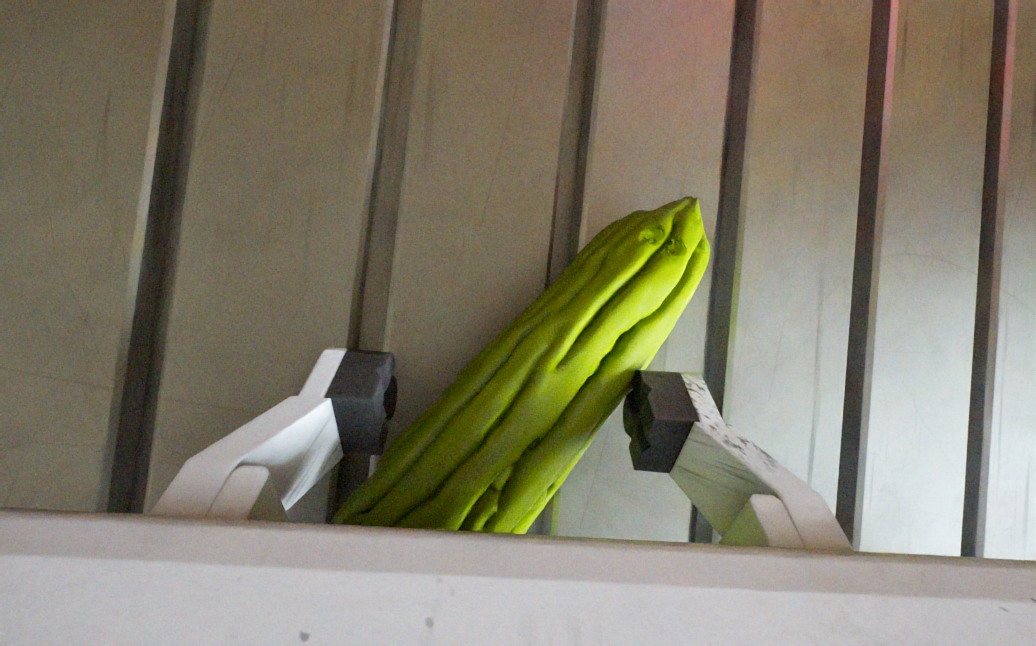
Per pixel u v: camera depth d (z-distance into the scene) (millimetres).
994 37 178
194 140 119
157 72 117
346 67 126
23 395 110
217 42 120
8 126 111
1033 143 173
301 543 58
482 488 93
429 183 130
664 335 110
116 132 115
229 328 119
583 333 102
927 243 163
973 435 171
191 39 128
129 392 118
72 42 113
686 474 98
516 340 104
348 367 96
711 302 159
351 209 125
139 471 125
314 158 124
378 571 55
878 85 165
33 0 112
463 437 95
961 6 168
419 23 142
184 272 117
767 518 74
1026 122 173
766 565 61
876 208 161
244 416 119
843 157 157
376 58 127
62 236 112
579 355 99
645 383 101
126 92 116
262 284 121
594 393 101
